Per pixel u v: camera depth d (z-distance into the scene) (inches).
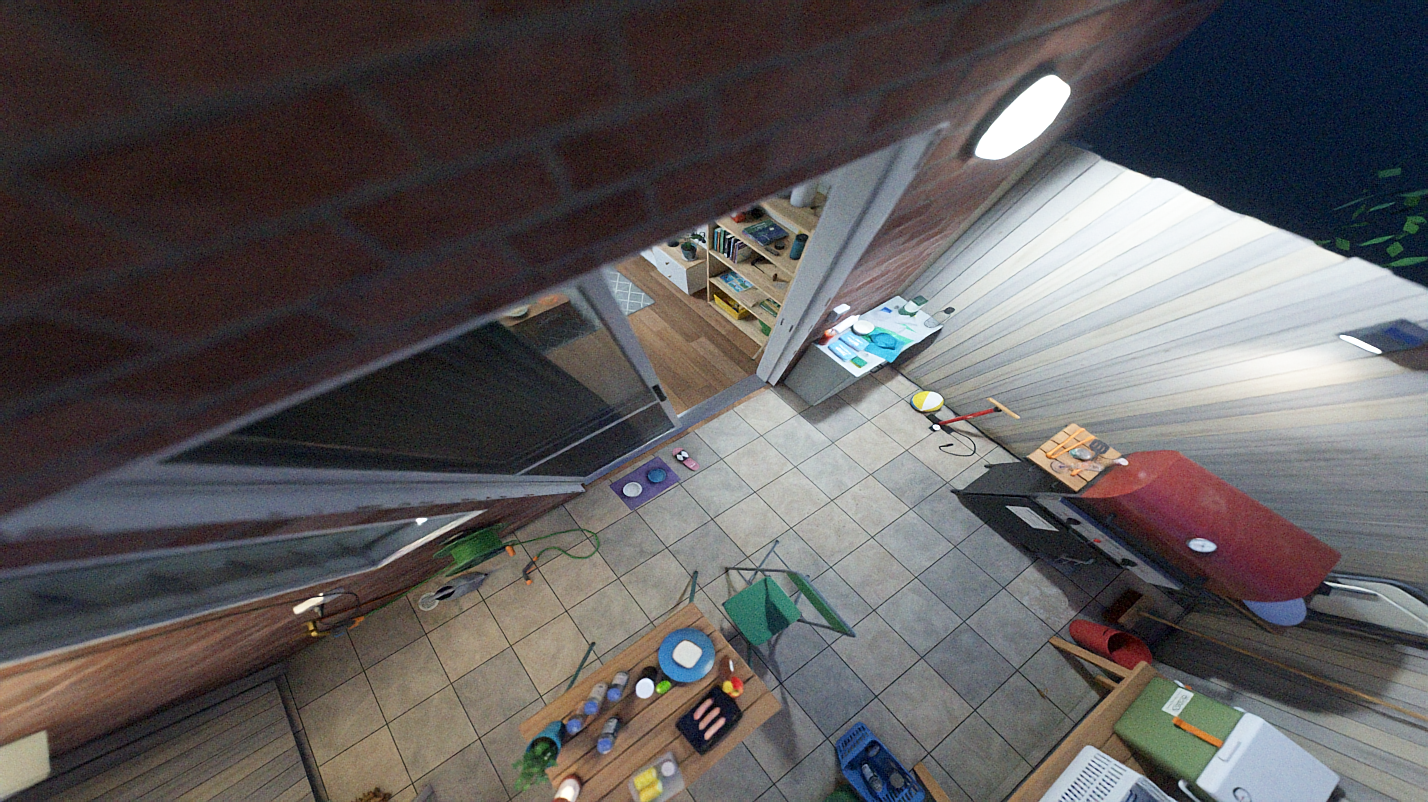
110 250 10.37
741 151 19.68
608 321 32.74
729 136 18.36
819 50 16.87
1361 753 50.65
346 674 77.41
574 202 17.08
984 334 76.19
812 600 60.08
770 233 75.45
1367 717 53.26
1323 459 50.01
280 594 42.09
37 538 17.57
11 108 7.74
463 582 79.69
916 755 70.74
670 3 12.26
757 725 52.25
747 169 21.15
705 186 20.56
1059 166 48.51
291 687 76.52
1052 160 48.61
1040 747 71.07
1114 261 51.39
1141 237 47.55
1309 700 58.03
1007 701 74.25
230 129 9.56
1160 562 53.45
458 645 79.49
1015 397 82.16
